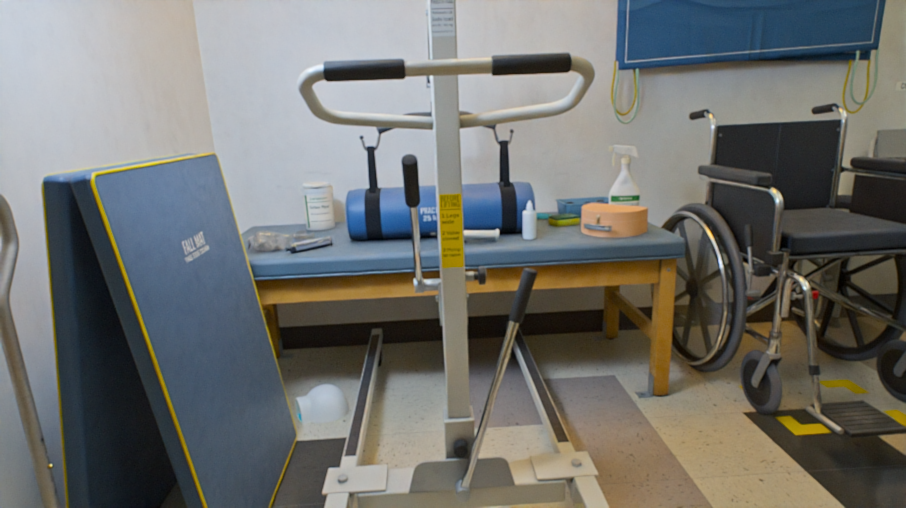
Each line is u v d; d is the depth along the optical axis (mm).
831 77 2265
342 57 2146
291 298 1751
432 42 1040
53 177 940
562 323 2469
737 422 1735
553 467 1308
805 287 1531
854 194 1970
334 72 898
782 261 1611
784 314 1626
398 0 2106
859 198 1950
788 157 1989
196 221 1309
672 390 1944
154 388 1041
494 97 2214
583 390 1967
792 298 1619
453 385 1220
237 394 1355
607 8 2153
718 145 1956
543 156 2283
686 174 2333
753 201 1721
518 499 1279
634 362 2168
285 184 2256
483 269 1254
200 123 2081
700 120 2280
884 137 2275
